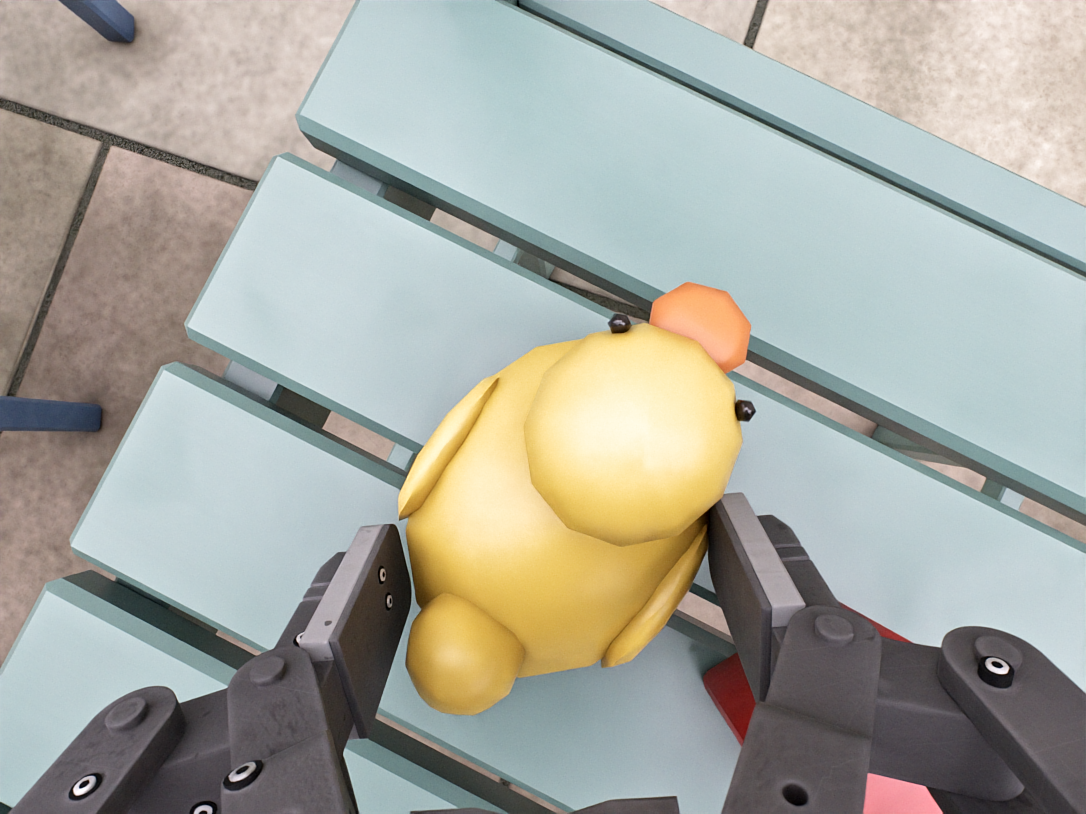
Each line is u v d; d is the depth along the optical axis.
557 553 0.114
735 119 0.165
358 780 0.157
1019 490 0.169
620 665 0.158
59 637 0.160
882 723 0.083
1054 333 0.161
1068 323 0.161
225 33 0.641
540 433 0.094
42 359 0.626
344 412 0.164
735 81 0.183
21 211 0.635
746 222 0.163
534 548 0.115
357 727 0.106
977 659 0.080
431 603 0.122
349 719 0.104
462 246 0.164
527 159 0.165
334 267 0.164
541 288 0.163
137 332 0.626
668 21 0.184
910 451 0.542
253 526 0.160
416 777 0.158
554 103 0.166
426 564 0.127
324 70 0.167
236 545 0.160
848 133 0.181
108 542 0.161
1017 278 0.162
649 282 0.163
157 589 0.160
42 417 0.546
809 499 0.159
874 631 0.086
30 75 0.641
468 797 0.158
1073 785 0.064
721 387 0.092
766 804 0.061
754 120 0.167
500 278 0.163
